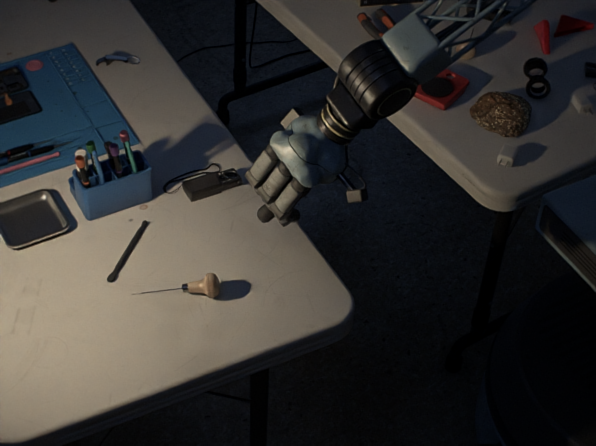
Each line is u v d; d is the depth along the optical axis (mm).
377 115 1502
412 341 2530
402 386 2436
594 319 2192
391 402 2404
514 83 2211
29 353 1667
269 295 1775
